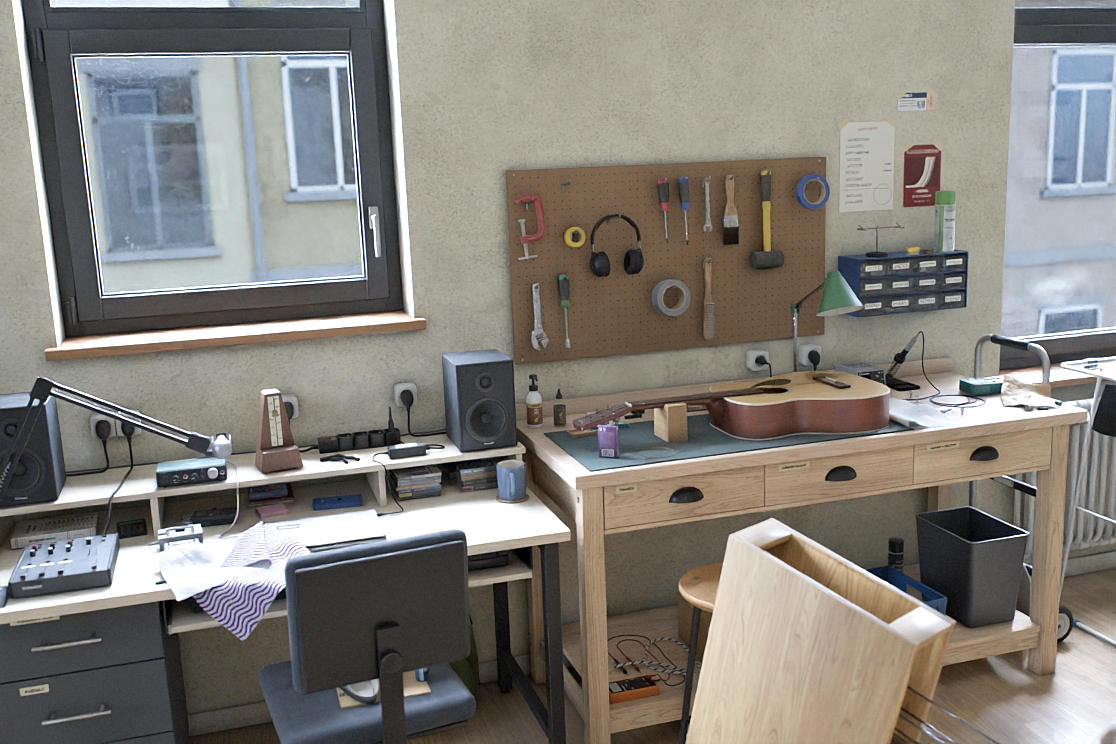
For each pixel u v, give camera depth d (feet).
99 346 10.128
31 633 8.594
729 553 7.917
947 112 12.582
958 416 11.072
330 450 10.645
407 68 10.669
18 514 10.322
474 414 10.458
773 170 11.963
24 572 8.476
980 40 12.544
